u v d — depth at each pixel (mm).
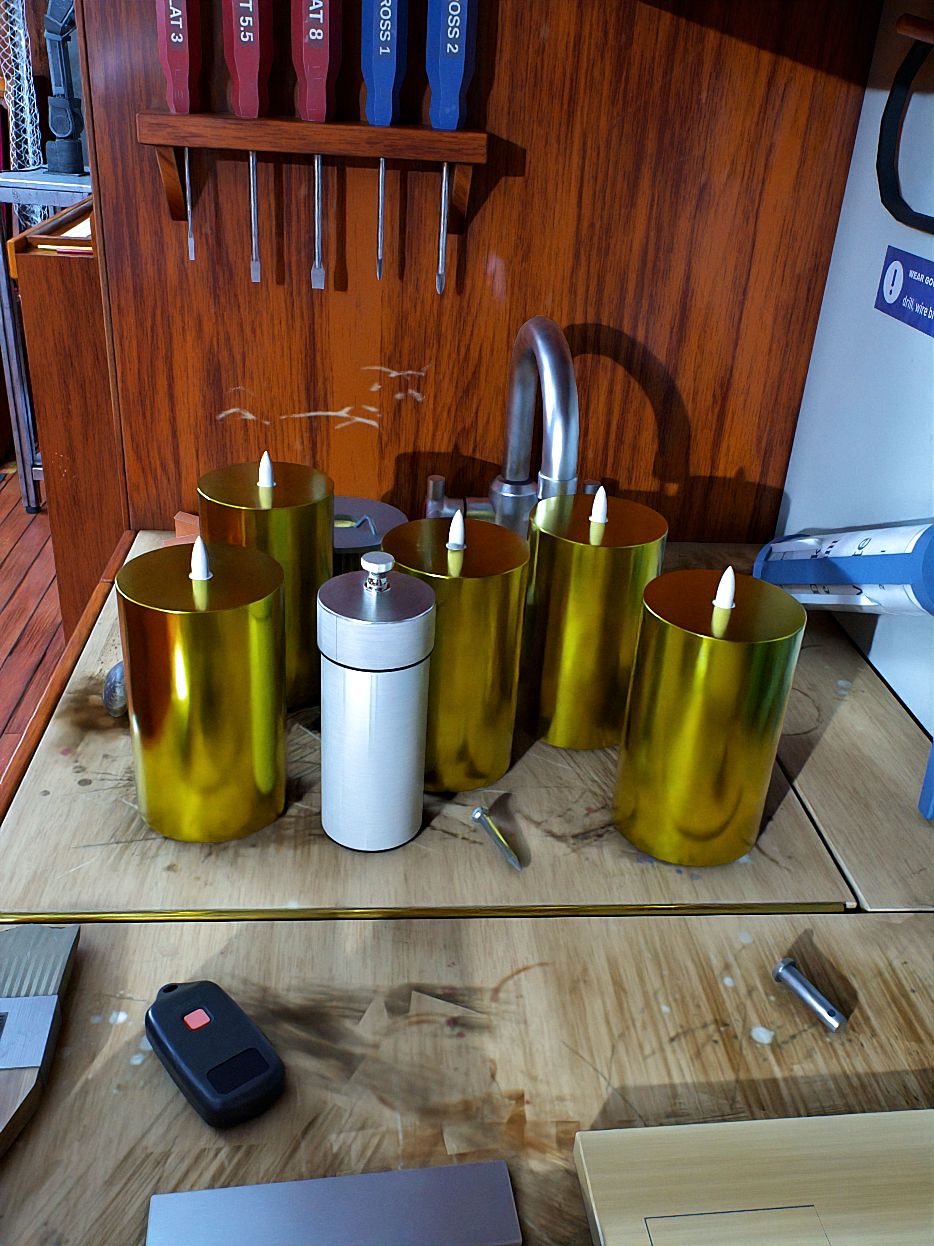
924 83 670
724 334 821
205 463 835
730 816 519
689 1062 429
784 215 784
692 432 855
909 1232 358
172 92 682
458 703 547
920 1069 432
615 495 875
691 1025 445
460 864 525
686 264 795
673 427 852
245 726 503
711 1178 371
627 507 608
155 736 501
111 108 717
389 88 690
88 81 710
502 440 846
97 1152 379
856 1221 360
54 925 474
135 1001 439
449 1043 430
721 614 496
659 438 856
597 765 606
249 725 505
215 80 715
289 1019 436
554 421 624
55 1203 362
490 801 571
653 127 750
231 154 736
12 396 2981
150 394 807
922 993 469
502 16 711
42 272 1749
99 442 1886
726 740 497
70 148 2841
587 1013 448
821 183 776
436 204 761
